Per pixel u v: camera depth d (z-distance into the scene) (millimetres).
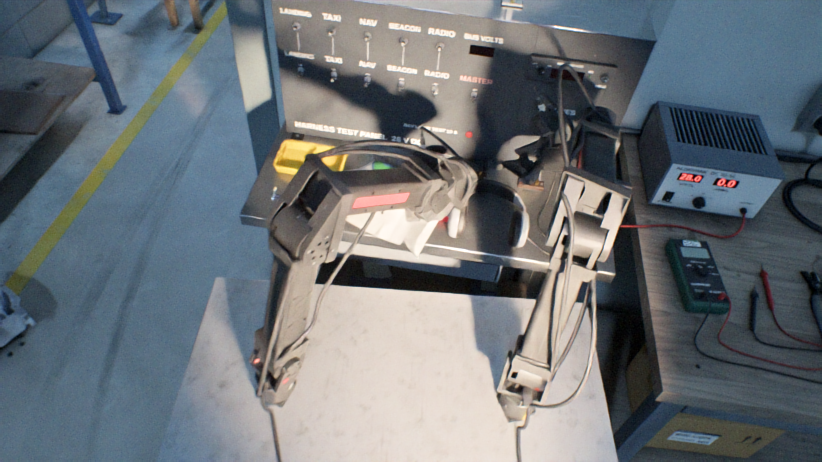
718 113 1322
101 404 1826
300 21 1163
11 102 2438
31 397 1825
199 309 2084
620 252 1837
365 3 1113
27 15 2958
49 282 2117
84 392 1848
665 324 1090
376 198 819
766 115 1394
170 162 2582
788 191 1361
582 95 1192
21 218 2310
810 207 1337
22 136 2311
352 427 970
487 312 1143
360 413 988
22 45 2957
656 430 1197
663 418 1154
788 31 1235
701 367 1033
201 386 1001
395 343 1083
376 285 1687
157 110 2820
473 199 1280
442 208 963
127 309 2064
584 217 803
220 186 2503
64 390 1848
